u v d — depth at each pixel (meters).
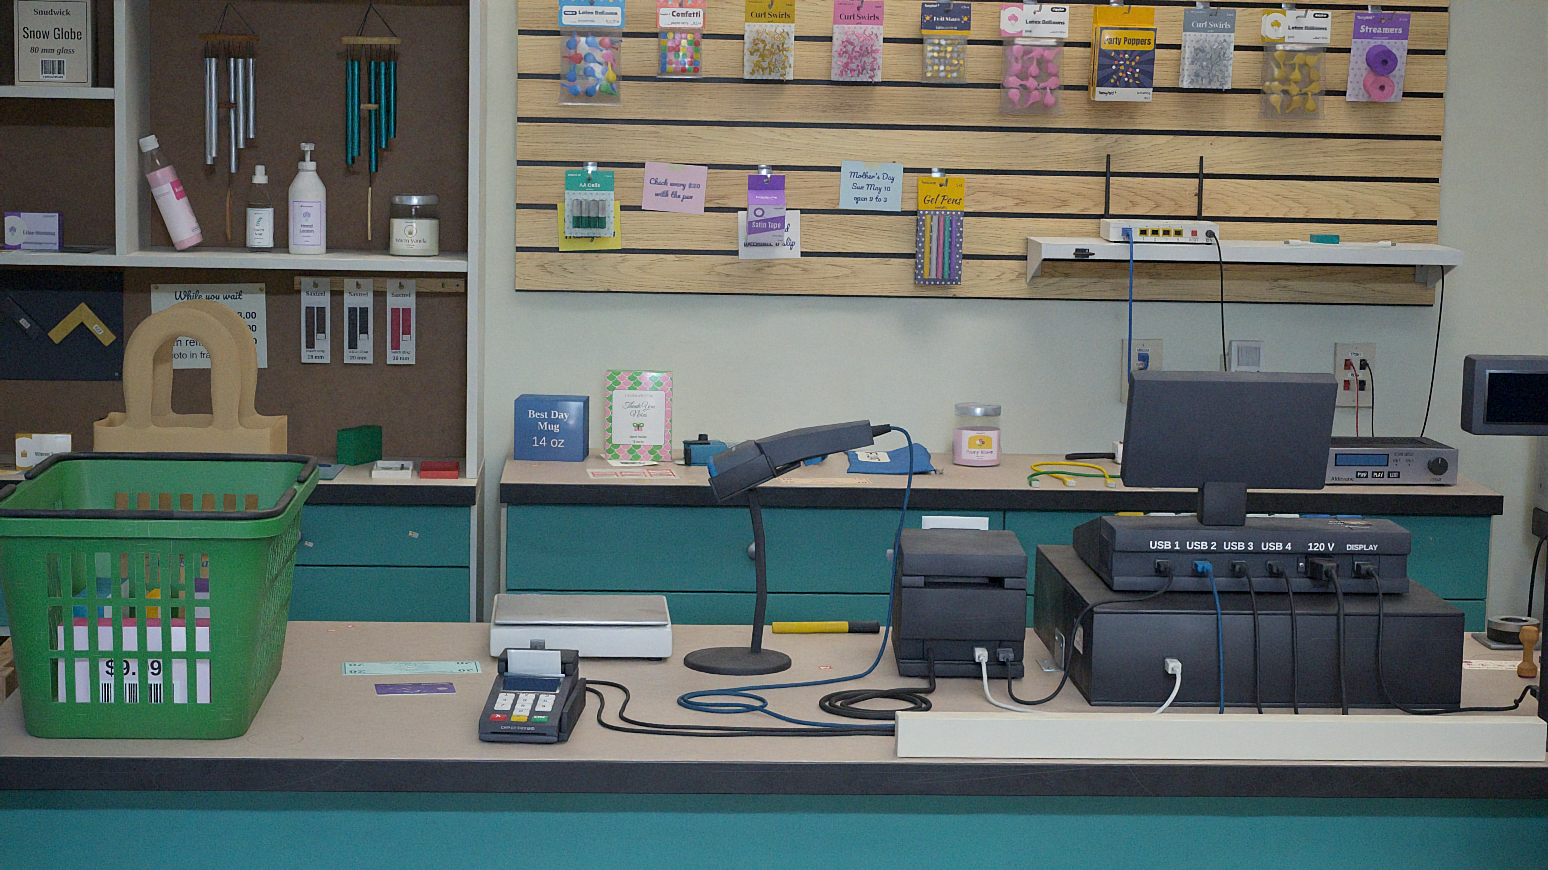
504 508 4.698
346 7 4.961
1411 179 5.108
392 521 4.771
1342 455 4.802
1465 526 4.775
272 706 2.999
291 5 4.955
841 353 5.098
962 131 5.039
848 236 5.050
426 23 4.972
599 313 5.064
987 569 3.185
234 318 3.362
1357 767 2.842
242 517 2.779
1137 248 4.888
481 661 3.248
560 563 4.695
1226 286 5.100
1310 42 4.981
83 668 2.835
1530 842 2.971
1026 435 5.136
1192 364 5.137
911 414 5.119
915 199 5.048
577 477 4.720
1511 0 5.087
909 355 5.105
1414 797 2.849
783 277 5.052
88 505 3.175
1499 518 5.206
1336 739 2.854
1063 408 5.134
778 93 5.011
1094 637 3.072
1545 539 5.021
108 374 5.011
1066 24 4.952
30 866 2.882
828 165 5.032
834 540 4.716
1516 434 2.891
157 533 2.774
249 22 4.954
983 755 2.835
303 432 5.050
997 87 5.045
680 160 5.016
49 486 3.078
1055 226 5.069
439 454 5.069
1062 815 2.938
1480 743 2.863
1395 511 4.734
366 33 4.968
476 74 4.731
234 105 4.815
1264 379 3.133
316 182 4.851
